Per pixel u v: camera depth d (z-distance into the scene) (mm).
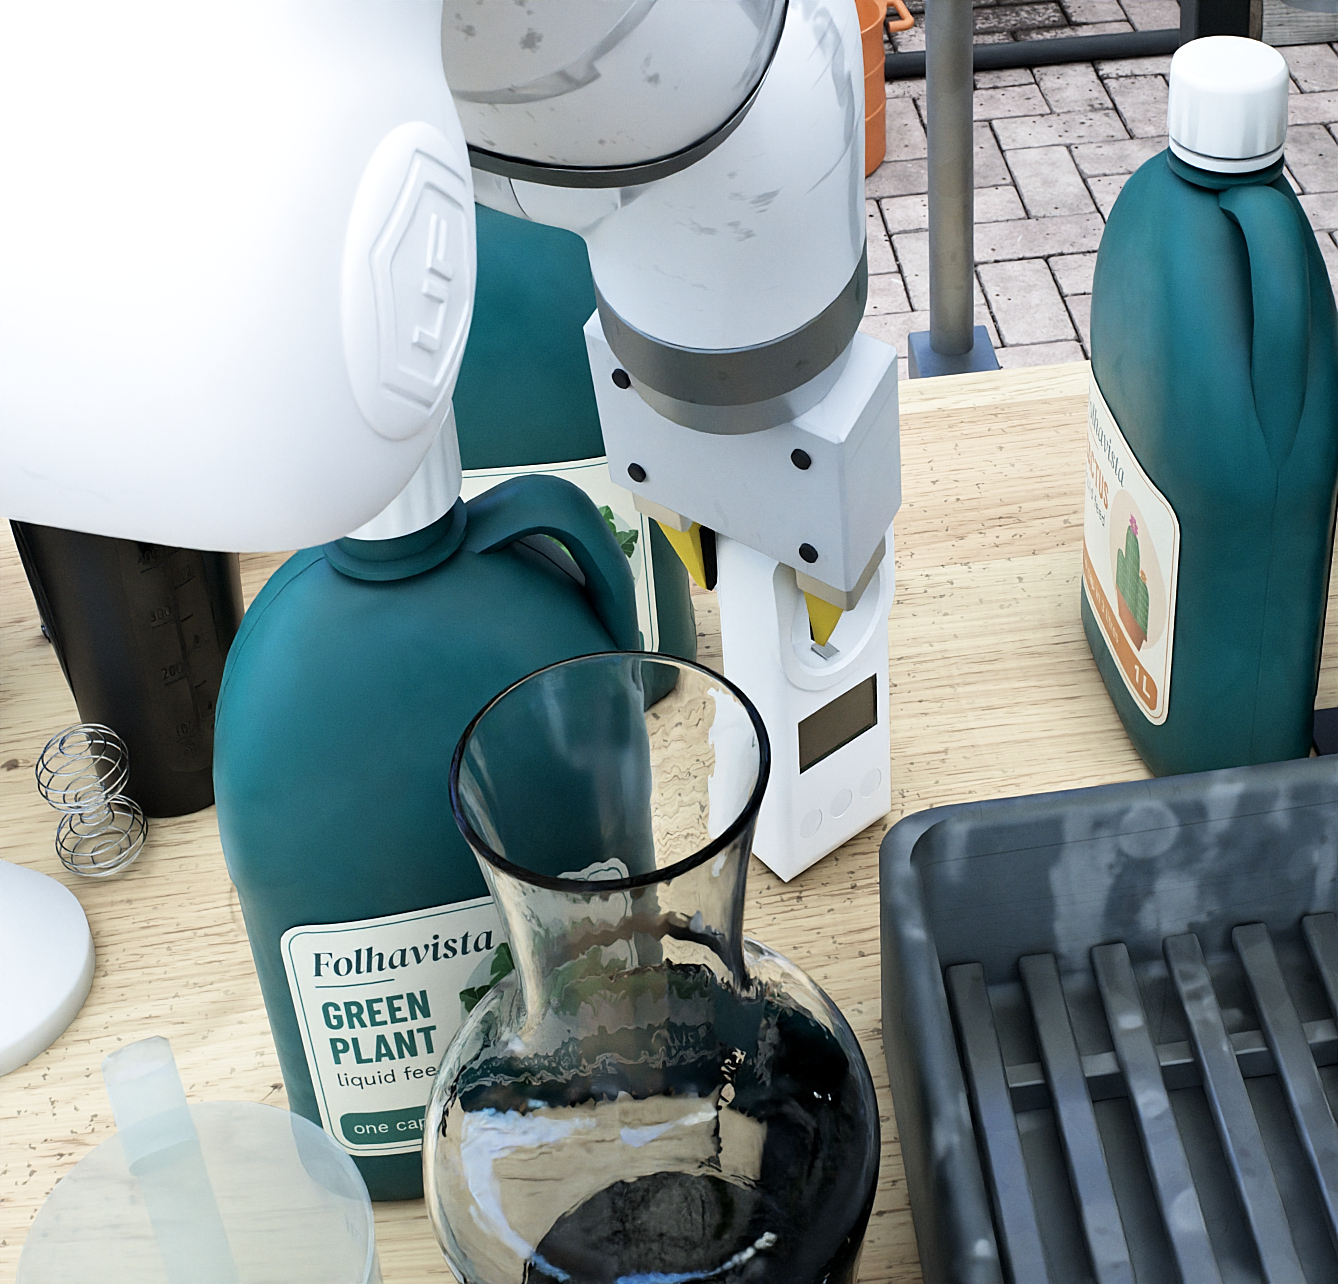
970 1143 548
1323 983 646
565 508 558
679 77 419
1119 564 752
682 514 647
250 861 571
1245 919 668
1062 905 658
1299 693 727
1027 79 3326
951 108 931
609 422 635
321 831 563
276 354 283
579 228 542
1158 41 3337
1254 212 647
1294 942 675
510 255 710
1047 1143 630
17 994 696
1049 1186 618
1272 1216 579
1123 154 3102
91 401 288
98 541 714
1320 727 768
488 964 596
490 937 591
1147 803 640
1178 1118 632
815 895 731
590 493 750
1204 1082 621
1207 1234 578
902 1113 623
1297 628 711
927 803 761
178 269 278
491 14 366
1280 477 674
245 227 278
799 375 562
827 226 531
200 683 763
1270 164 668
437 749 557
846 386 586
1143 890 658
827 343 561
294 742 552
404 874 573
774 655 679
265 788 558
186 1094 684
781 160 503
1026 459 920
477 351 721
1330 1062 640
